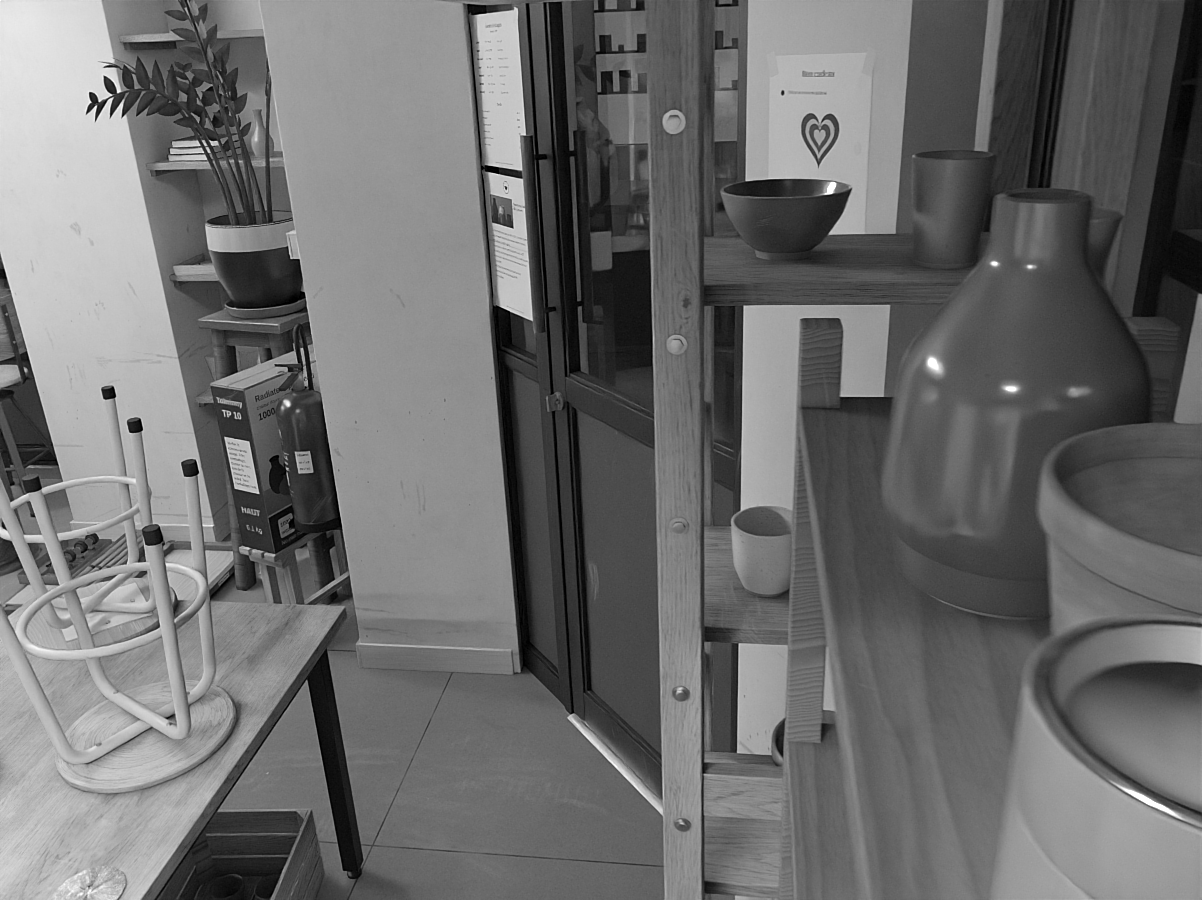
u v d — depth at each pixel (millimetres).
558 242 2343
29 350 3816
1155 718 273
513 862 2419
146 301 3671
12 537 1895
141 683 1936
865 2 1322
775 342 1644
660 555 1005
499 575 3013
